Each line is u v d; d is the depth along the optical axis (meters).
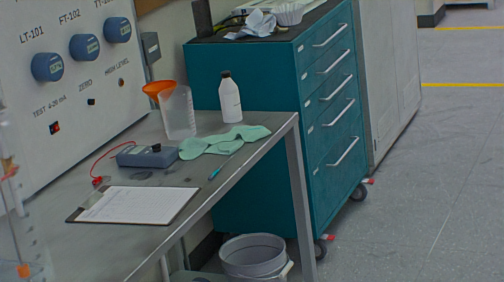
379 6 4.249
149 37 3.184
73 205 2.503
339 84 3.677
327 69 3.444
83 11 2.780
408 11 4.699
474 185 4.053
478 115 4.841
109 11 2.906
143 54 3.121
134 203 2.444
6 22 2.466
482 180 4.089
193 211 2.349
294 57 3.238
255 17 3.429
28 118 2.565
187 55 3.431
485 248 3.519
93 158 2.826
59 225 2.391
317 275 3.516
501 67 5.527
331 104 3.602
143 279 3.319
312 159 3.438
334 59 3.613
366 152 4.027
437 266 3.446
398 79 4.582
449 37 6.298
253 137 2.753
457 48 6.029
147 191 2.507
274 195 3.517
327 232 3.840
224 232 3.893
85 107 2.809
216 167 2.607
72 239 2.299
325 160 3.565
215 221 3.698
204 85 3.452
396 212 3.919
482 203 3.878
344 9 3.697
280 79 3.296
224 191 2.490
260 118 2.943
